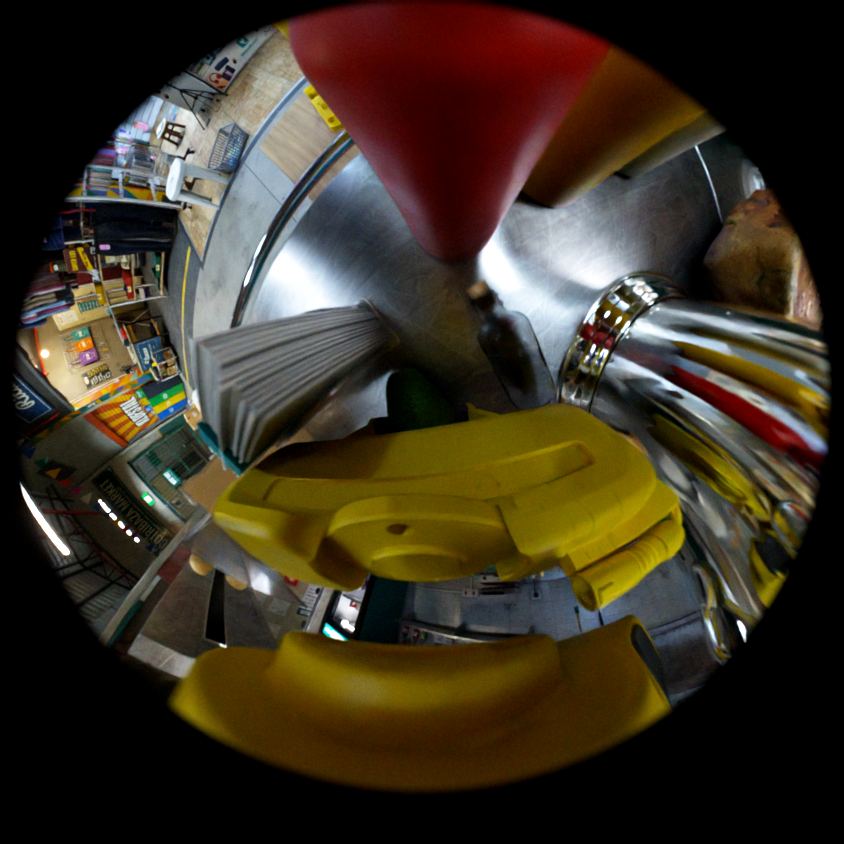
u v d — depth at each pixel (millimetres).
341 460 76
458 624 876
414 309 128
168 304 1127
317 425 221
